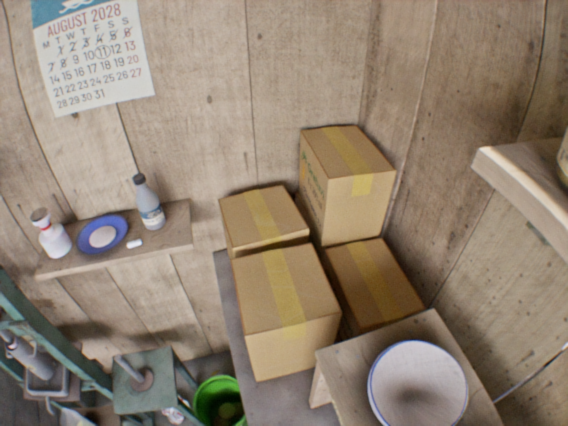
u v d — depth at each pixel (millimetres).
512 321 508
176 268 1166
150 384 1104
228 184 986
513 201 216
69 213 868
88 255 784
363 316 698
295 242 847
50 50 563
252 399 759
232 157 926
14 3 433
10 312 631
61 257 775
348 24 756
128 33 614
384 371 475
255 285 693
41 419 991
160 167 873
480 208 564
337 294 803
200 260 1175
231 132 872
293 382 795
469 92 524
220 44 705
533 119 400
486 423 392
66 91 644
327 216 789
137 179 757
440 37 551
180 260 1144
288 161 997
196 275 1225
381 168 743
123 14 582
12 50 515
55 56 578
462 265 642
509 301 515
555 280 401
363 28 773
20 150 688
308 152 843
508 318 519
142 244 817
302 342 687
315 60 801
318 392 640
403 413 441
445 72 570
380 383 461
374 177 737
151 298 1238
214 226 1084
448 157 626
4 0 418
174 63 701
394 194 869
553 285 406
